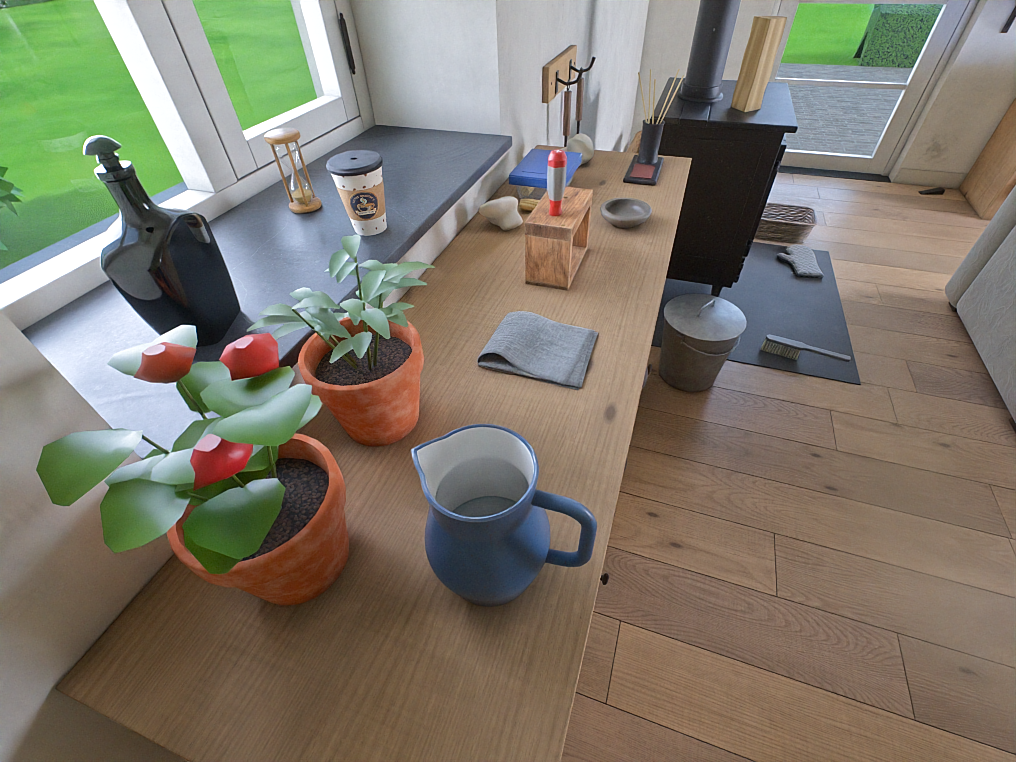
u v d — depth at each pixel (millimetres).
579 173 1233
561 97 1543
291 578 413
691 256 1920
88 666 434
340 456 597
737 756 1011
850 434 1618
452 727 393
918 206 2820
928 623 1187
